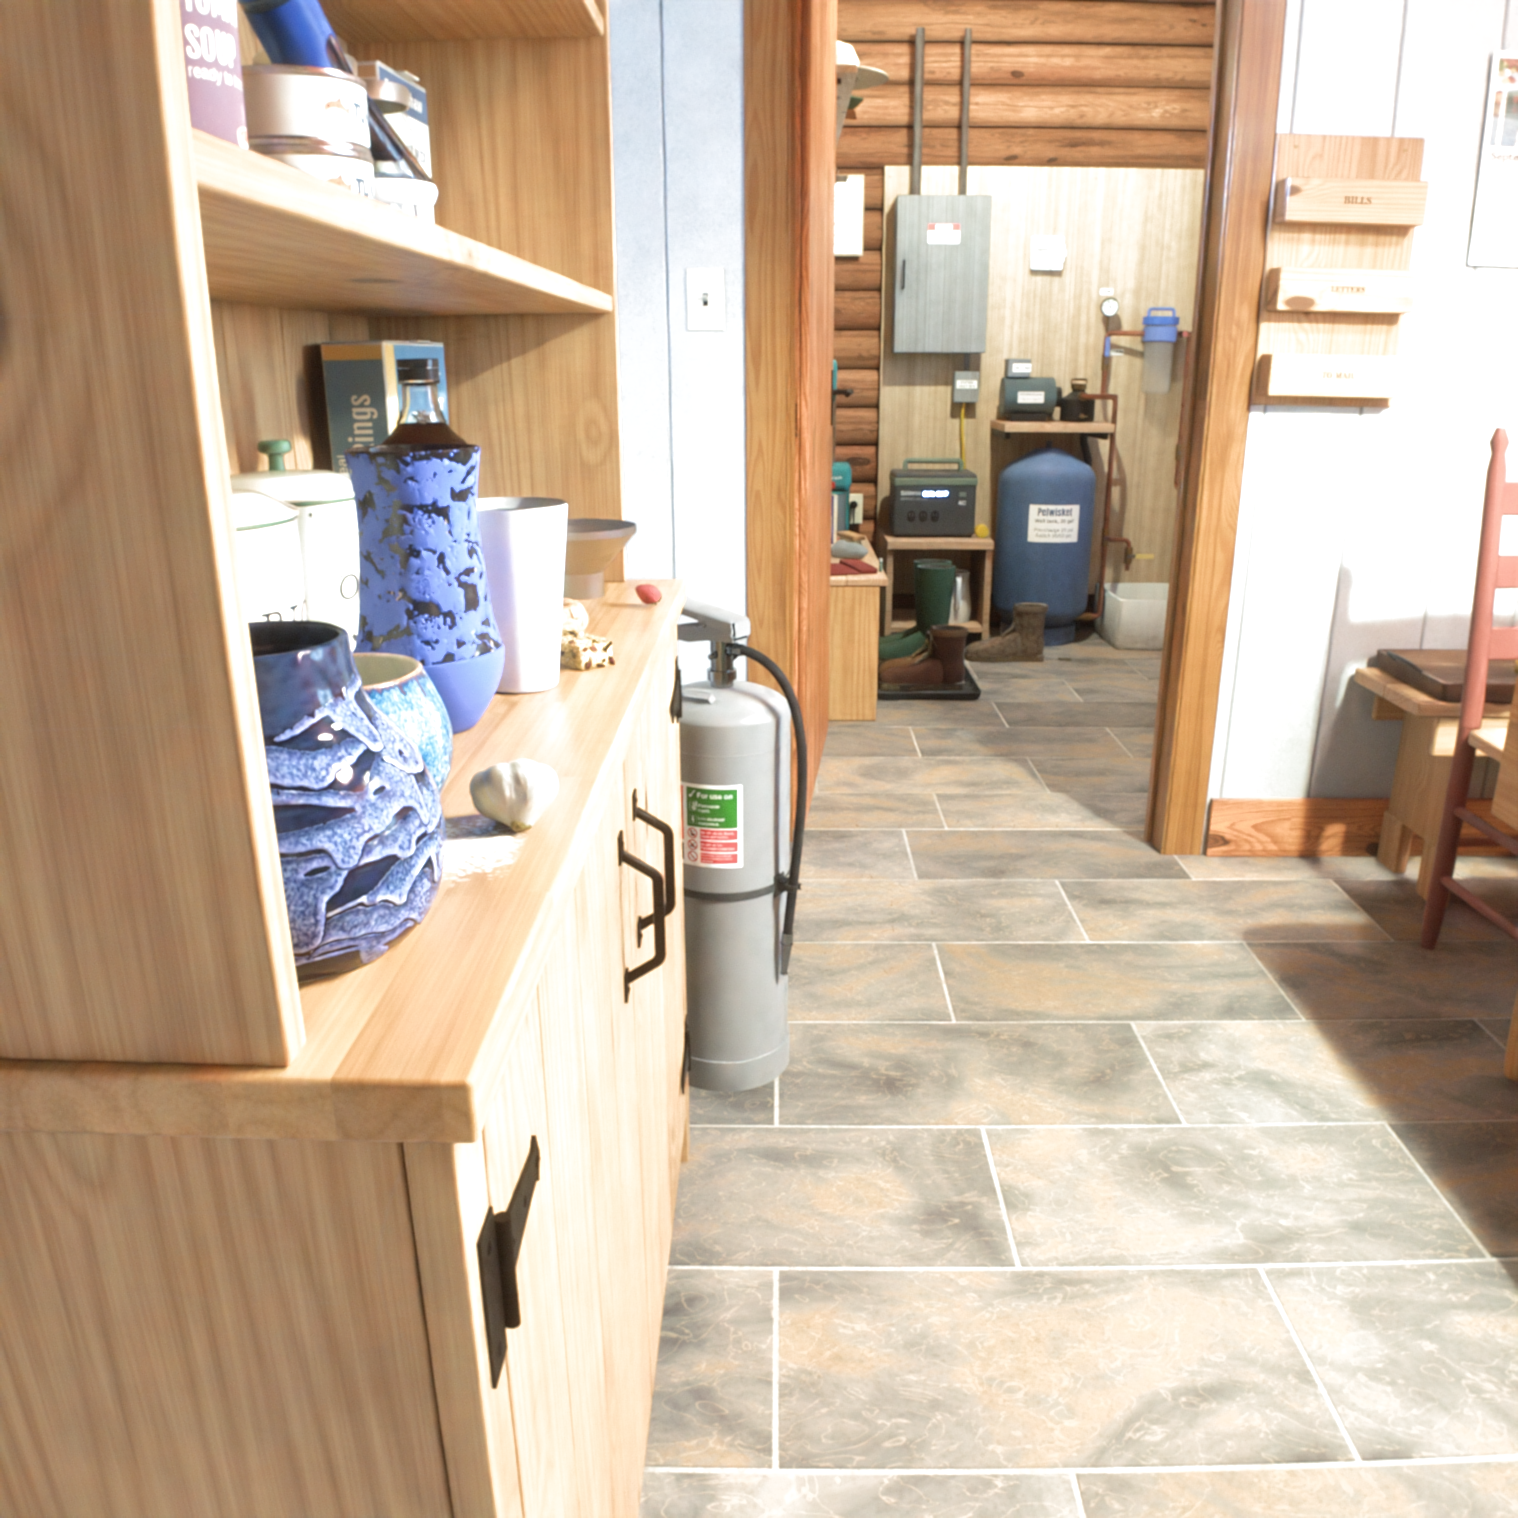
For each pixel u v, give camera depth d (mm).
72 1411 517
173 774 421
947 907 2530
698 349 2462
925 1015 2110
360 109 661
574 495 1450
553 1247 676
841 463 4791
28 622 404
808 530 2743
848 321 4847
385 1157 470
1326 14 2239
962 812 3063
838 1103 1859
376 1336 499
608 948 909
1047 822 2994
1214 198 2406
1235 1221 1585
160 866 432
